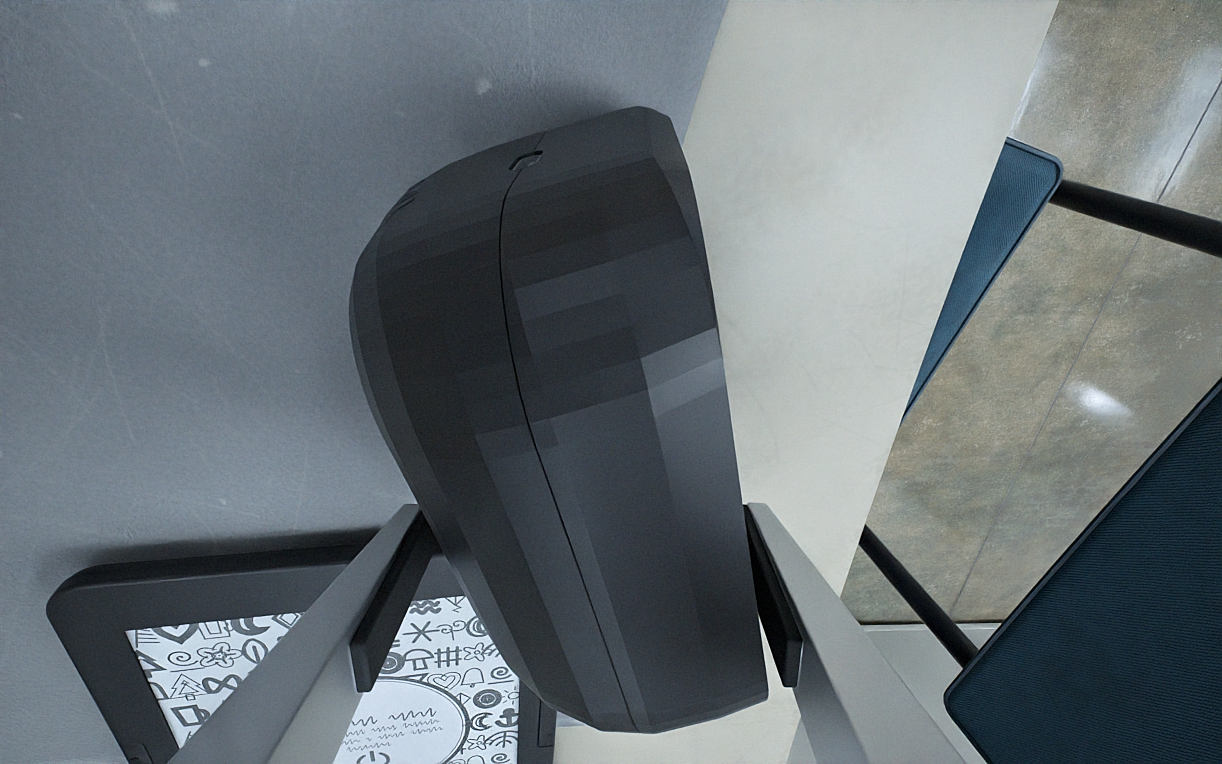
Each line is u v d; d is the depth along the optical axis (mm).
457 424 59
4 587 142
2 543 136
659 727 86
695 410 59
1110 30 884
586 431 57
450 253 59
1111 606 386
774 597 86
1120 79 923
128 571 136
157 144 105
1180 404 1302
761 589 92
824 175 132
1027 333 1133
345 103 107
